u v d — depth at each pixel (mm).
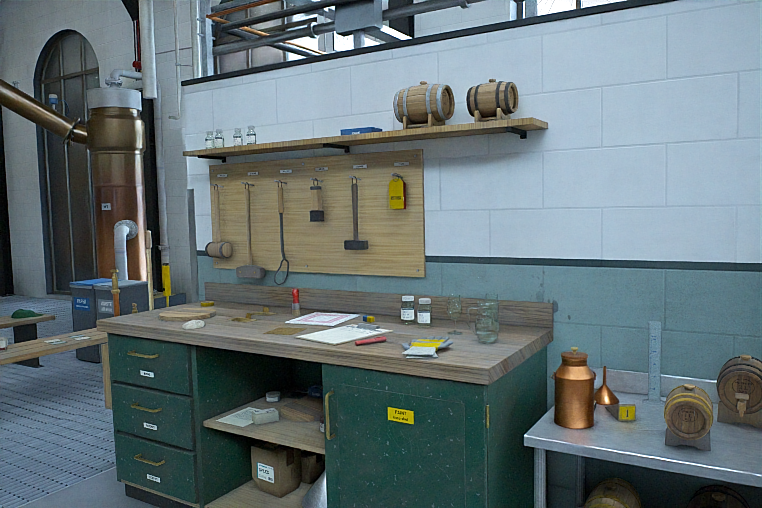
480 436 1926
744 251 2103
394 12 2851
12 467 3365
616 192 2305
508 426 2092
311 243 3038
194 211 3473
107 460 3439
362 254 2888
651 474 2319
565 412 1963
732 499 1933
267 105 3141
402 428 2069
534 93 2434
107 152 6858
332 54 2902
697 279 2186
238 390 2817
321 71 2952
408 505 2081
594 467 2429
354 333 2416
